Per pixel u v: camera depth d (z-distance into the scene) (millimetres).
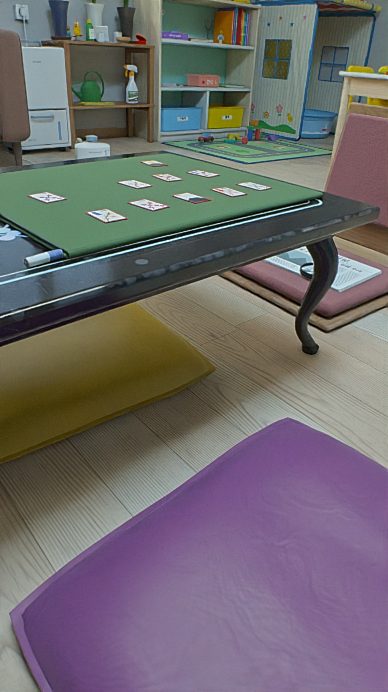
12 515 573
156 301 1093
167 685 379
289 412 772
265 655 401
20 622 446
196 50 3322
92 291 449
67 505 592
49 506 589
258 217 679
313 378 858
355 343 974
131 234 561
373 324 1050
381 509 543
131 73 2876
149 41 2879
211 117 3352
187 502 546
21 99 2043
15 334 410
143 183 782
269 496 557
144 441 698
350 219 720
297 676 387
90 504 595
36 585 498
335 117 3930
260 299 1129
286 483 572
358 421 760
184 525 513
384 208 1221
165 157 1003
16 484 615
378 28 3439
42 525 564
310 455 615
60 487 616
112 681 383
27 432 654
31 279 461
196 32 3256
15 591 491
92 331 864
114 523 573
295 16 3163
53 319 430
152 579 457
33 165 922
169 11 3057
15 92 2013
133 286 479
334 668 392
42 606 451
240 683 379
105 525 569
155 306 1071
